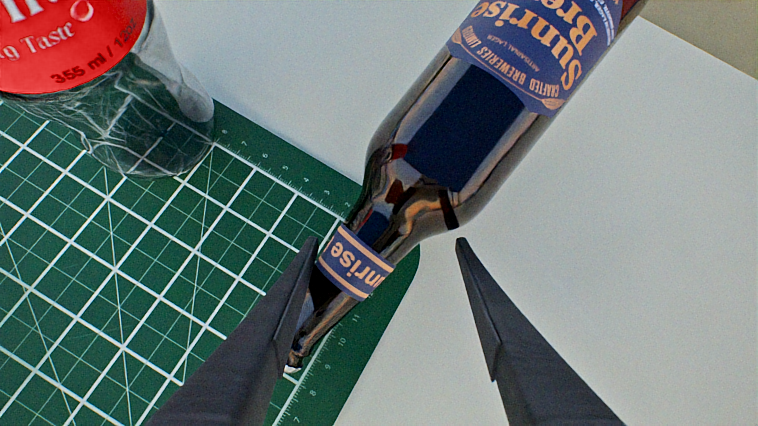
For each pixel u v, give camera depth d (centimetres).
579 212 21.3
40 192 18.6
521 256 20.4
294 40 22.4
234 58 21.7
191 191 19.3
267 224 19.2
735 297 21.0
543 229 20.9
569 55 14.7
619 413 18.8
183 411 8.8
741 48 45.8
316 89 21.7
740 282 21.2
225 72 21.4
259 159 20.1
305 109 21.3
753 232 22.1
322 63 22.2
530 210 21.1
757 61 46.0
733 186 22.7
